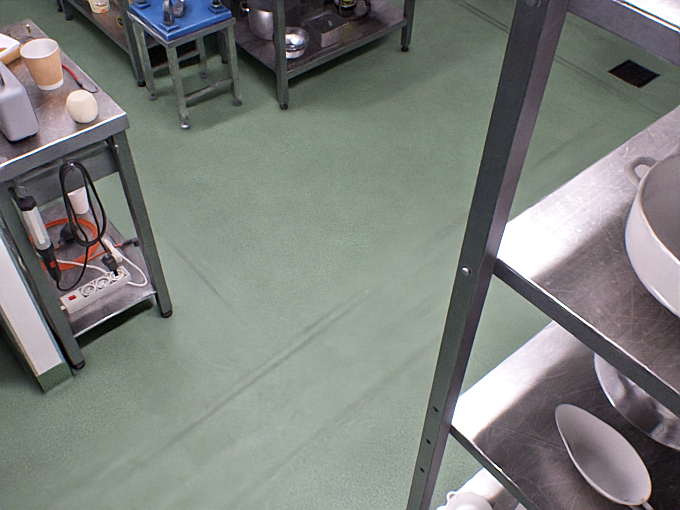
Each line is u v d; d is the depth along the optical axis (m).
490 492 1.529
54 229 2.579
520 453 1.052
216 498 2.071
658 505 0.999
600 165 0.900
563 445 1.062
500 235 0.757
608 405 1.110
